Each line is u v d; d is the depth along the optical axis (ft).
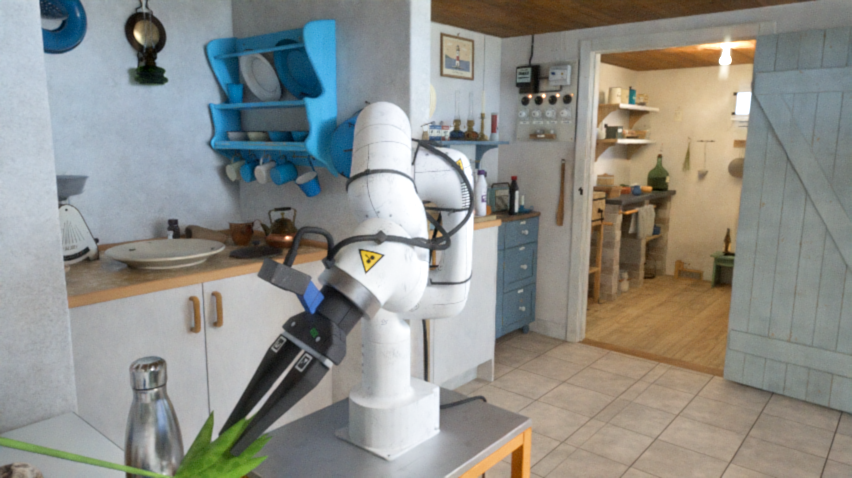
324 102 6.797
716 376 10.977
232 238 7.466
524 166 13.080
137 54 7.170
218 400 6.360
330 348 1.967
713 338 13.084
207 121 7.998
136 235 7.438
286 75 7.267
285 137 7.187
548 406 9.692
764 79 9.708
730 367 10.659
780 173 9.753
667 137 18.760
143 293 5.538
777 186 9.805
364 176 2.360
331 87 6.851
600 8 10.008
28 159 3.495
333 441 3.208
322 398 7.518
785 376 10.044
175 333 5.897
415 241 2.193
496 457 3.237
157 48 7.325
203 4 7.767
